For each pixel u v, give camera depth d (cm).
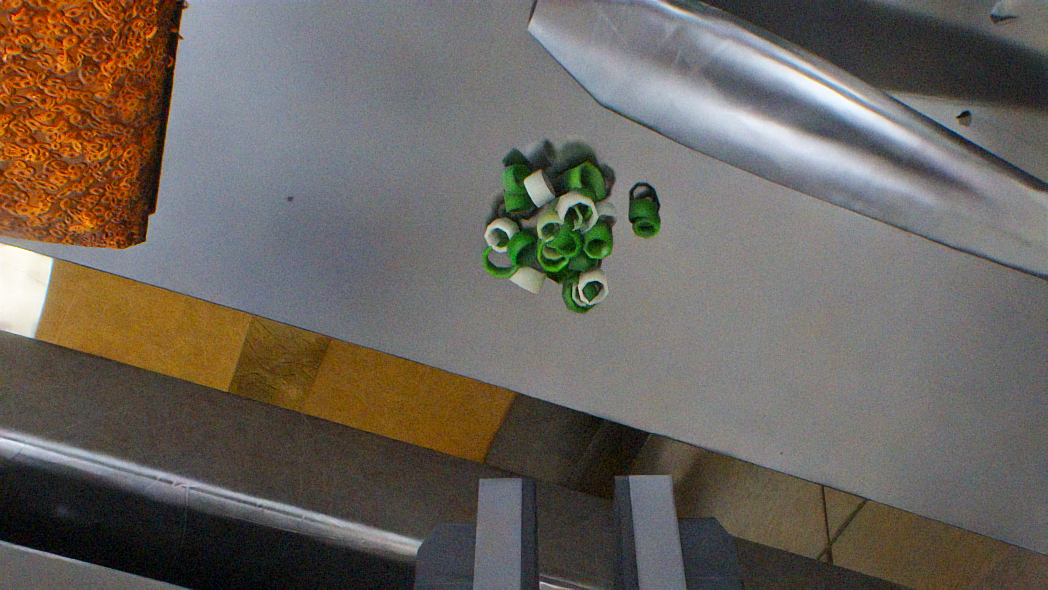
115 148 23.0
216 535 34.9
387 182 24.6
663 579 15.5
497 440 128.4
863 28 22.1
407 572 35.9
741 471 97.0
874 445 29.4
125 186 23.7
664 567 15.7
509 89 23.1
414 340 27.4
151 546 35.3
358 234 25.5
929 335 27.1
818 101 21.5
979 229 22.1
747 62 21.4
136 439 33.8
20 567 32.9
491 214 25.1
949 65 22.6
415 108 23.4
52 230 24.1
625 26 21.5
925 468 29.9
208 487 33.9
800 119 21.7
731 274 26.1
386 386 90.6
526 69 22.8
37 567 33.0
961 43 22.3
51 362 34.1
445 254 25.8
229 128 23.7
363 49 22.6
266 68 22.8
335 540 35.0
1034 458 29.6
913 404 28.5
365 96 23.2
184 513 34.3
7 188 23.2
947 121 23.4
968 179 21.7
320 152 24.1
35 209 23.7
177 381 35.3
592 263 25.2
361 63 22.8
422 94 23.2
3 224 23.9
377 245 25.6
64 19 21.0
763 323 26.9
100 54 21.6
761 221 25.1
